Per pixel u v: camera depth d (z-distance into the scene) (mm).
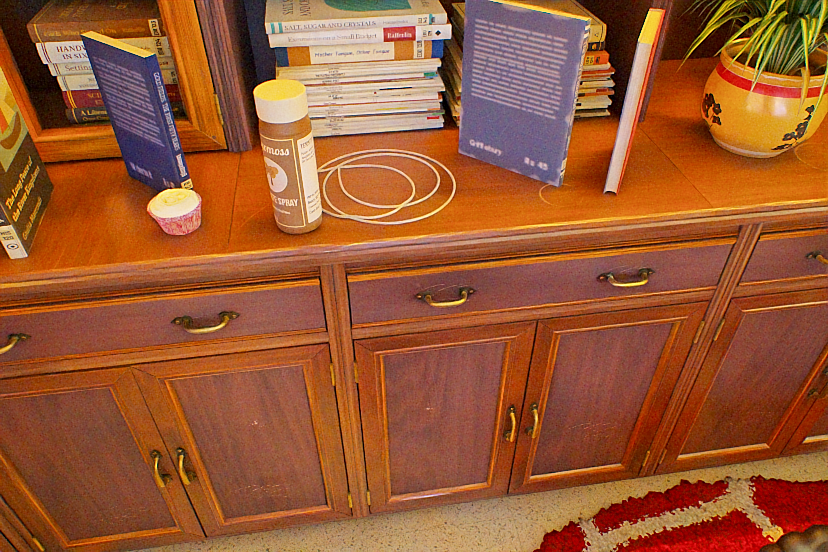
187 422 1046
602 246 925
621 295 997
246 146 988
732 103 923
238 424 1072
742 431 1346
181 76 904
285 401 1052
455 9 1077
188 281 855
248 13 1103
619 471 1360
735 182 921
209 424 1060
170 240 813
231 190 905
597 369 1126
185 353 934
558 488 1371
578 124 1065
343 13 933
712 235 946
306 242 809
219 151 994
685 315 1054
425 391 1092
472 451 1236
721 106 940
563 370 1113
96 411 997
